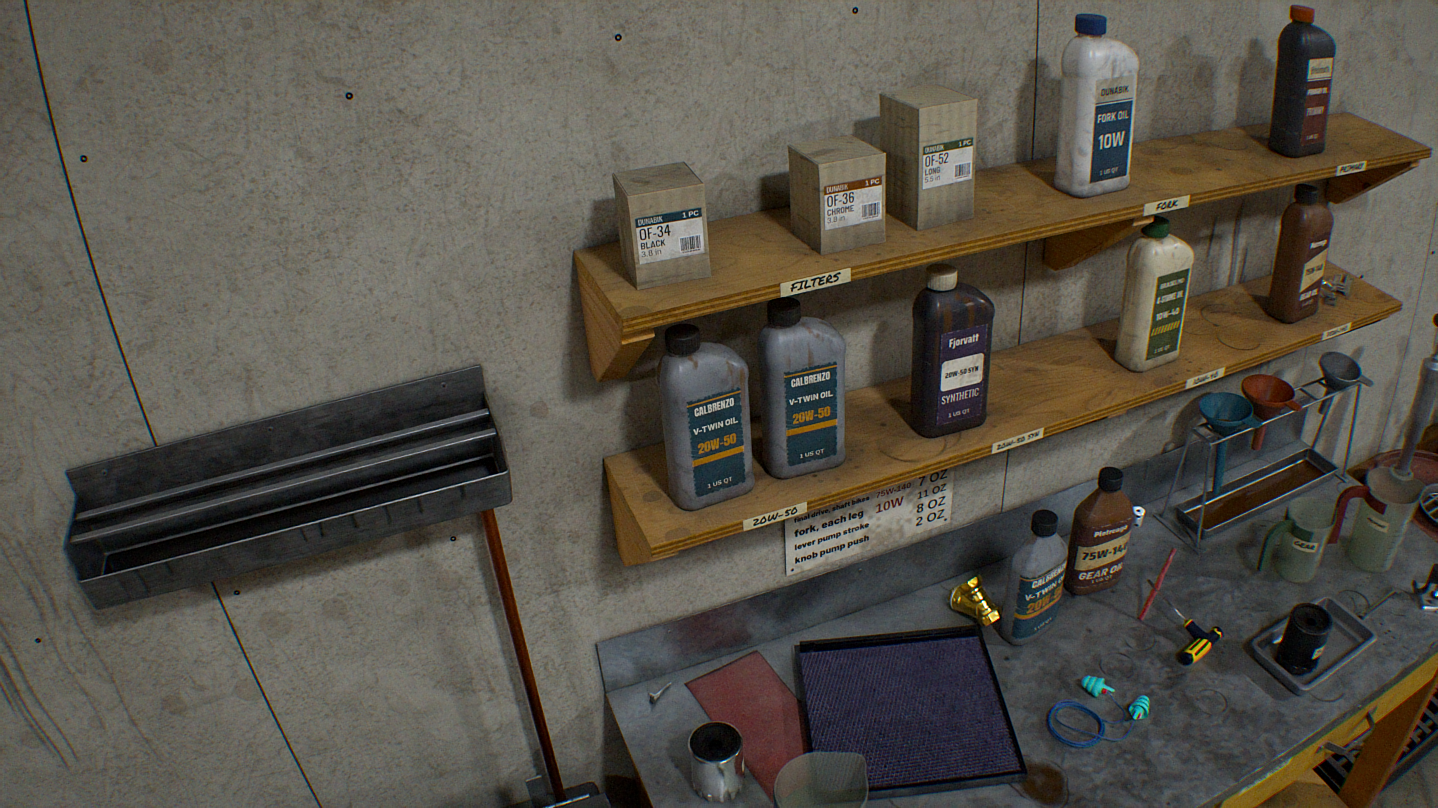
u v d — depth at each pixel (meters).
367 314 1.165
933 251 1.148
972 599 1.618
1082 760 1.372
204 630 1.278
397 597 1.363
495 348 1.244
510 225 1.178
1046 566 1.506
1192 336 1.528
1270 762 1.308
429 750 1.516
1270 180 1.301
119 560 1.149
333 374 1.183
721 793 1.365
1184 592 1.641
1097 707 1.454
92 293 1.029
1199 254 1.610
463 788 1.581
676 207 1.071
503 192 1.156
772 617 1.626
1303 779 1.984
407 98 1.066
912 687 1.514
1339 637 1.486
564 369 1.292
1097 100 1.186
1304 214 1.444
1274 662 1.436
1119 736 1.400
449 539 1.349
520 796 1.635
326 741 1.438
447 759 1.538
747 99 1.207
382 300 1.164
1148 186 1.282
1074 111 1.204
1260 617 1.563
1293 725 1.356
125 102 0.952
